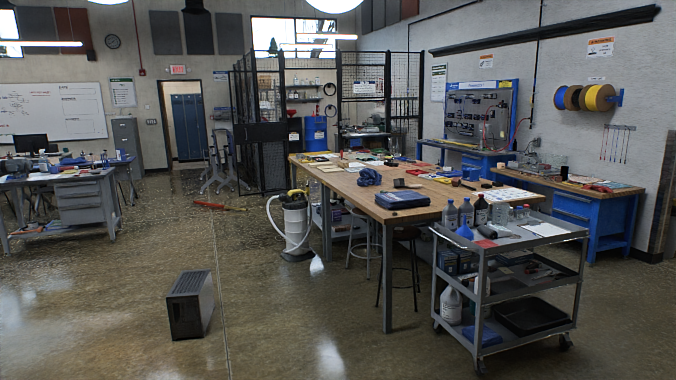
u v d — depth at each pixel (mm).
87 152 8749
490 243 2369
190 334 2831
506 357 2561
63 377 2471
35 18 7865
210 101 9382
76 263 4216
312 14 9728
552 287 2447
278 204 6323
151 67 8804
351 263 4053
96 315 3183
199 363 2579
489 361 2528
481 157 5148
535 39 4870
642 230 3902
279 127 6613
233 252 4416
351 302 3294
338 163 4465
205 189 7484
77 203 4582
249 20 9273
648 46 3670
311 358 2604
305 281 3686
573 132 4523
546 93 4819
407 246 3909
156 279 3799
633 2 3751
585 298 3253
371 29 9198
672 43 3479
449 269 2630
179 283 2939
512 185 5336
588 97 3992
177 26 8753
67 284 3735
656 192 3741
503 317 2617
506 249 2242
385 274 2733
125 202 6469
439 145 5978
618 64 3953
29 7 7793
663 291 3325
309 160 4831
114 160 6364
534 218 2828
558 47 4589
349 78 10414
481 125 5675
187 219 5660
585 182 4060
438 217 2777
